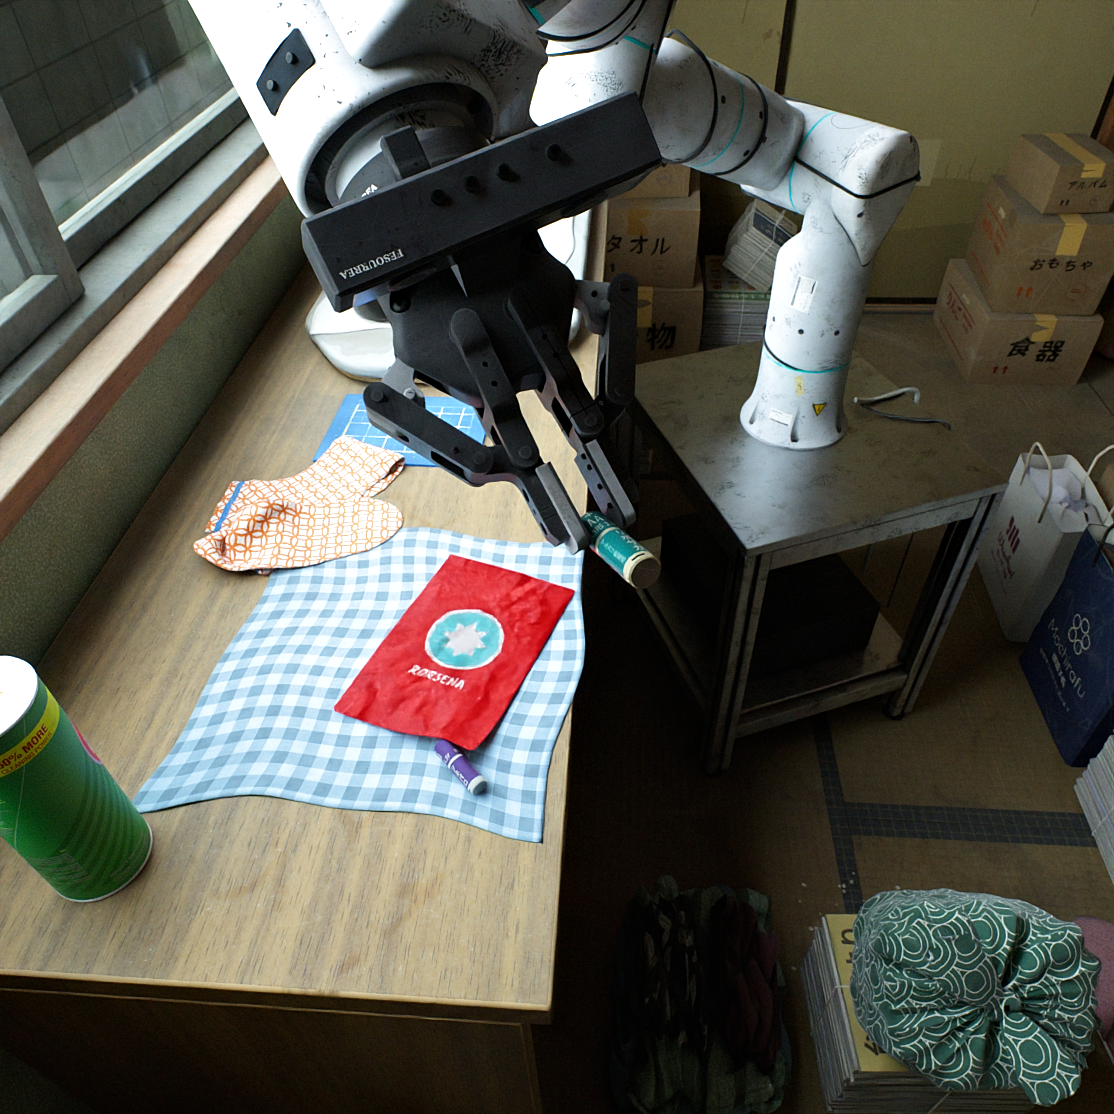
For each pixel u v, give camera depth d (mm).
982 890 1301
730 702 1323
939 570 1297
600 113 285
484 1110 671
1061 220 2072
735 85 890
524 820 597
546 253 360
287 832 596
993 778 1443
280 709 674
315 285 1234
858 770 1461
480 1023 531
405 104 334
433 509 852
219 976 525
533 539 815
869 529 1137
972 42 2193
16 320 730
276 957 533
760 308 2333
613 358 355
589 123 284
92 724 669
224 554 801
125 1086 698
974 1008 861
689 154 910
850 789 1435
